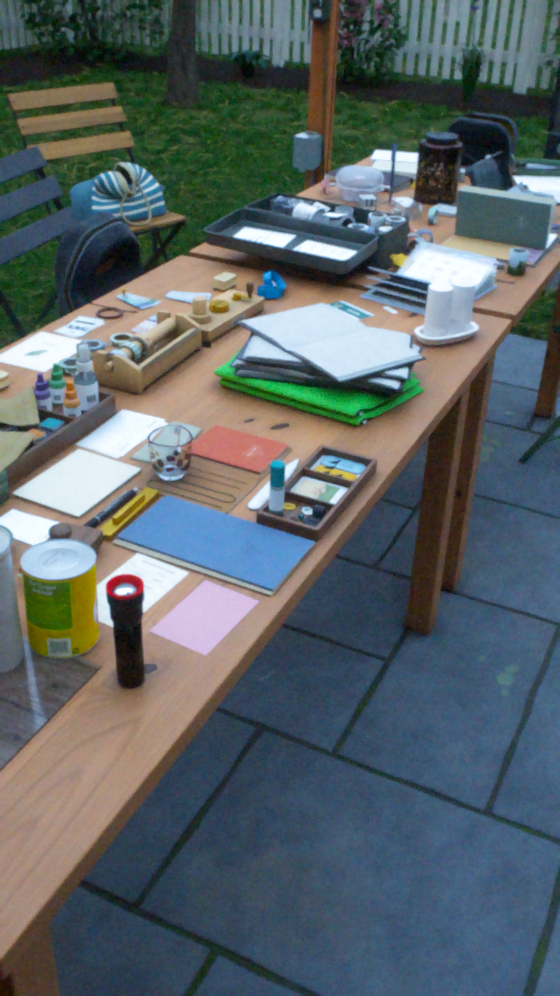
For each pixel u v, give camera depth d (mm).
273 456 1393
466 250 2233
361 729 1965
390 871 1682
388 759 1899
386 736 1951
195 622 1082
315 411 1515
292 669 2109
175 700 978
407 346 1578
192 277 2039
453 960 1545
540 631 2246
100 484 1315
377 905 1624
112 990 1485
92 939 1556
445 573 2347
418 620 2206
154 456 1309
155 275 2042
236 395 1571
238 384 1576
